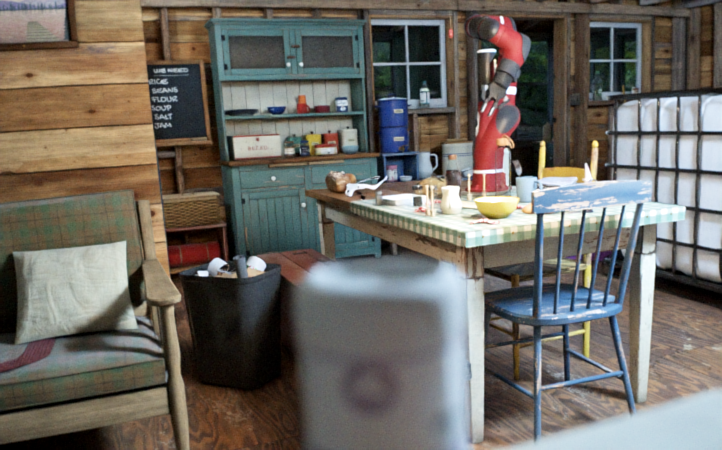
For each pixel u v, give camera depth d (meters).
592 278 2.215
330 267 0.208
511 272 2.840
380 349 0.175
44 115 2.608
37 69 2.571
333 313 0.176
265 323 2.866
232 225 5.233
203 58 5.365
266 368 2.906
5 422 1.985
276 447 2.346
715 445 0.239
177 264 5.135
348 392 0.180
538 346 2.220
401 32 6.820
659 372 2.850
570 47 6.453
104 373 2.068
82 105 2.655
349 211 3.225
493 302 2.390
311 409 0.191
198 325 2.888
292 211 5.207
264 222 5.139
